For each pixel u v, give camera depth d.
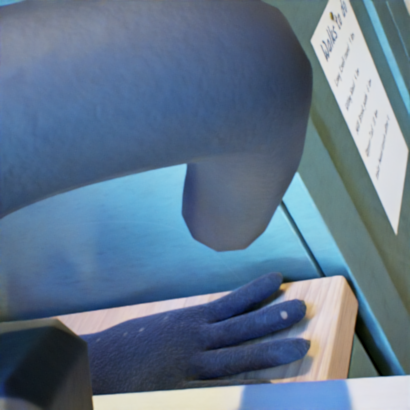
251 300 0.437
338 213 0.450
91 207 0.482
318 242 0.436
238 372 0.397
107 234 0.498
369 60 0.636
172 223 0.466
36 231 0.525
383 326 0.482
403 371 0.502
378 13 0.678
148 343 0.442
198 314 0.449
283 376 0.391
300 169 0.407
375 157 0.583
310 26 0.506
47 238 0.527
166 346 0.433
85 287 0.558
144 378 0.420
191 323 0.442
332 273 0.452
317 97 0.486
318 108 0.483
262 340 0.425
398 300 0.528
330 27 0.548
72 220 0.500
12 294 0.605
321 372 0.378
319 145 0.446
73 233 0.511
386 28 0.696
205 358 0.412
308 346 0.374
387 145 0.627
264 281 0.435
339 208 0.454
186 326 0.440
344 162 0.508
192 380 0.413
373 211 0.546
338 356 0.397
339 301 0.419
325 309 0.417
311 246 0.441
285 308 0.404
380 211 0.564
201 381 0.406
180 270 0.500
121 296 0.549
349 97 0.553
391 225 0.584
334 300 0.419
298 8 0.491
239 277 0.483
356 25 0.621
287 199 0.419
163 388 0.407
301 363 0.391
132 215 0.474
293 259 0.451
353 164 0.526
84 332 0.544
